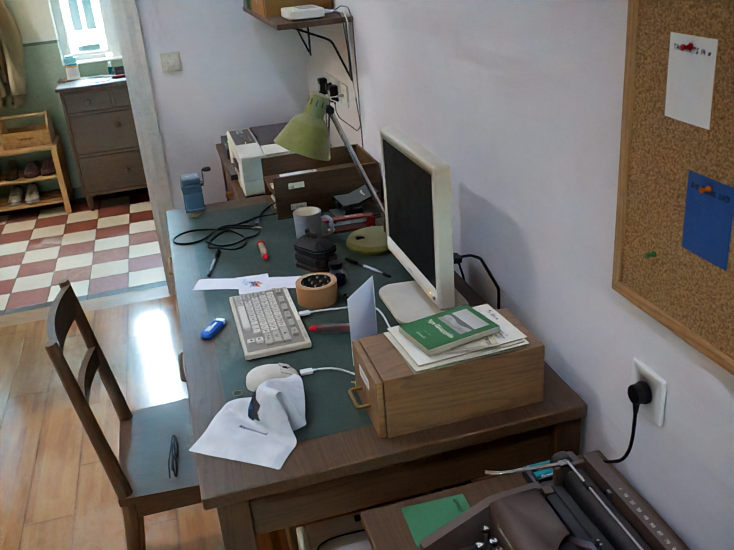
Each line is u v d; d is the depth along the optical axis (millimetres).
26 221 4928
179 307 1866
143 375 3036
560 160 1349
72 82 4814
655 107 1040
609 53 1143
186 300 1899
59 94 5027
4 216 5061
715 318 995
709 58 917
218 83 3388
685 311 1056
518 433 1347
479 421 1346
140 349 3235
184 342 1700
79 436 2685
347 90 2778
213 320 1752
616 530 1005
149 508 1715
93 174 4900
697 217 992
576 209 1325
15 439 2697
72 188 5267
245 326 1696
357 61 2580
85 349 3272
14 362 3216
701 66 933
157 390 2925
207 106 3412
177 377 3002
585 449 1453
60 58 4946
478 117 1669
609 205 1220
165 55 3275
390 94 2278
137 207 5003
